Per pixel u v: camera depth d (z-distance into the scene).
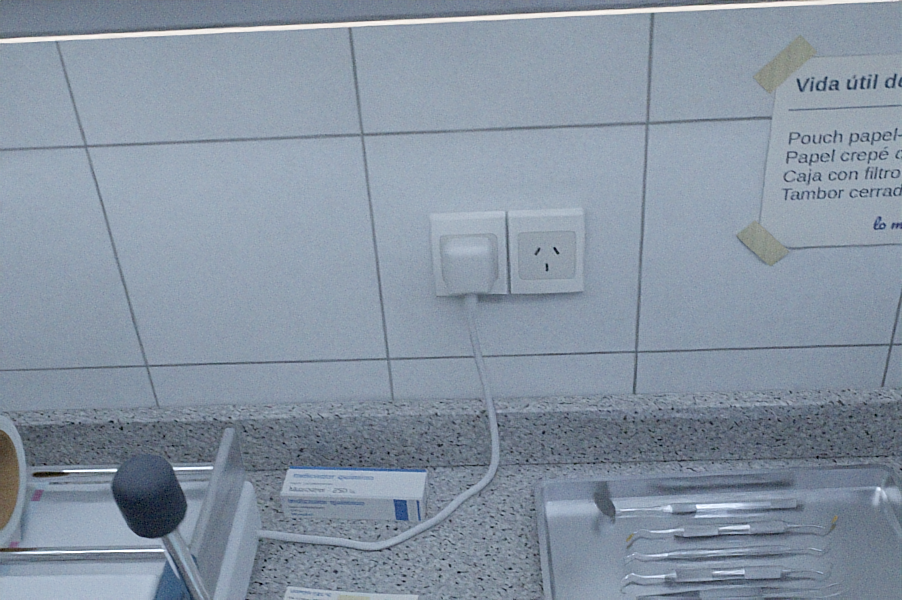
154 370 0.895
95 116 0.765
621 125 0.756
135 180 0.793
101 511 0.811
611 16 0.712
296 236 0.816
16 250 0.831
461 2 0.494
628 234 0.807
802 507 0.855
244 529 0.798
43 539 0.791
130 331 0.873
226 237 0.819
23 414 0.914
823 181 0.773
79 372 0.899
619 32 0.718
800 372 0.876
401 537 0.848
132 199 0.802
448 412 0.884
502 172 0.780
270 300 0.851
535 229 0.796
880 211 0.786
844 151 0.759
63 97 0.757
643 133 0.759
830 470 0.860
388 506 0.863
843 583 0.791
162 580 0.660
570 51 0.727
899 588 0.784
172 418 0.898
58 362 0.893
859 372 0.874
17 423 0.906
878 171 0.767
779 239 0.802
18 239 0.826
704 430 0.885
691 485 0.867
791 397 0.873
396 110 0.755
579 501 0.873
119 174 0.791
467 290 0.802
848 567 0.803
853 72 0.726
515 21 0.716
